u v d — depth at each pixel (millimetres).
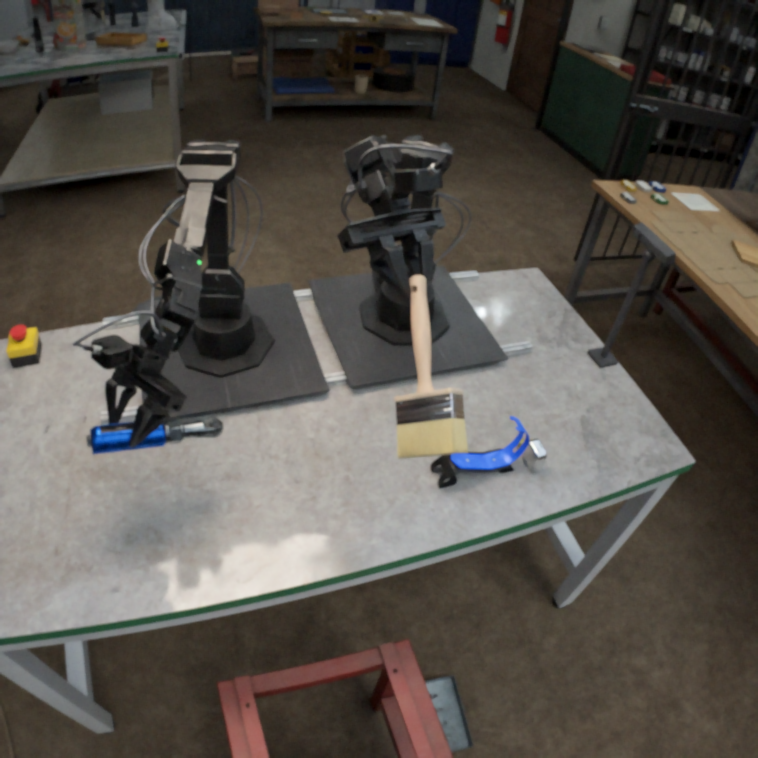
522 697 1480
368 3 5924
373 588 1698
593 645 1614
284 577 880
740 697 1478
